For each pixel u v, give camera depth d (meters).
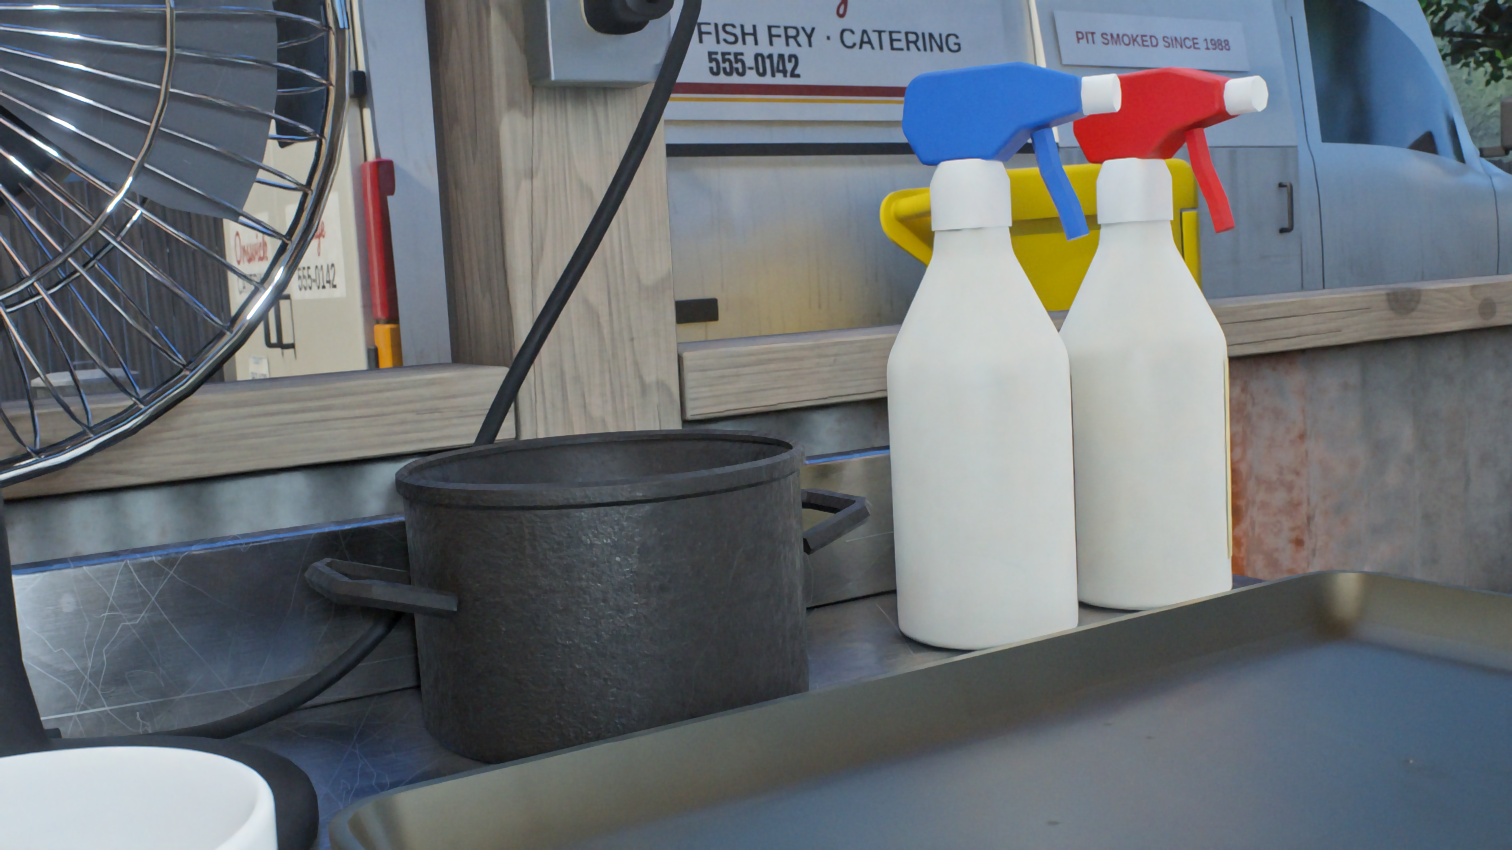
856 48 4.776
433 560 0.559
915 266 4.856
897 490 0.700
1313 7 6.020
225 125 0.432
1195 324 0.725
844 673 0.657
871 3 4.819
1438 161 6.385
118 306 0.404
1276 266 5.787
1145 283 0.729
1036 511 0.672
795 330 4.630
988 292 0.673
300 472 0.785
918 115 0.691
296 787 0.497
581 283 0.779
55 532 0.733
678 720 0.543
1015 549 0.670
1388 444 1.286
